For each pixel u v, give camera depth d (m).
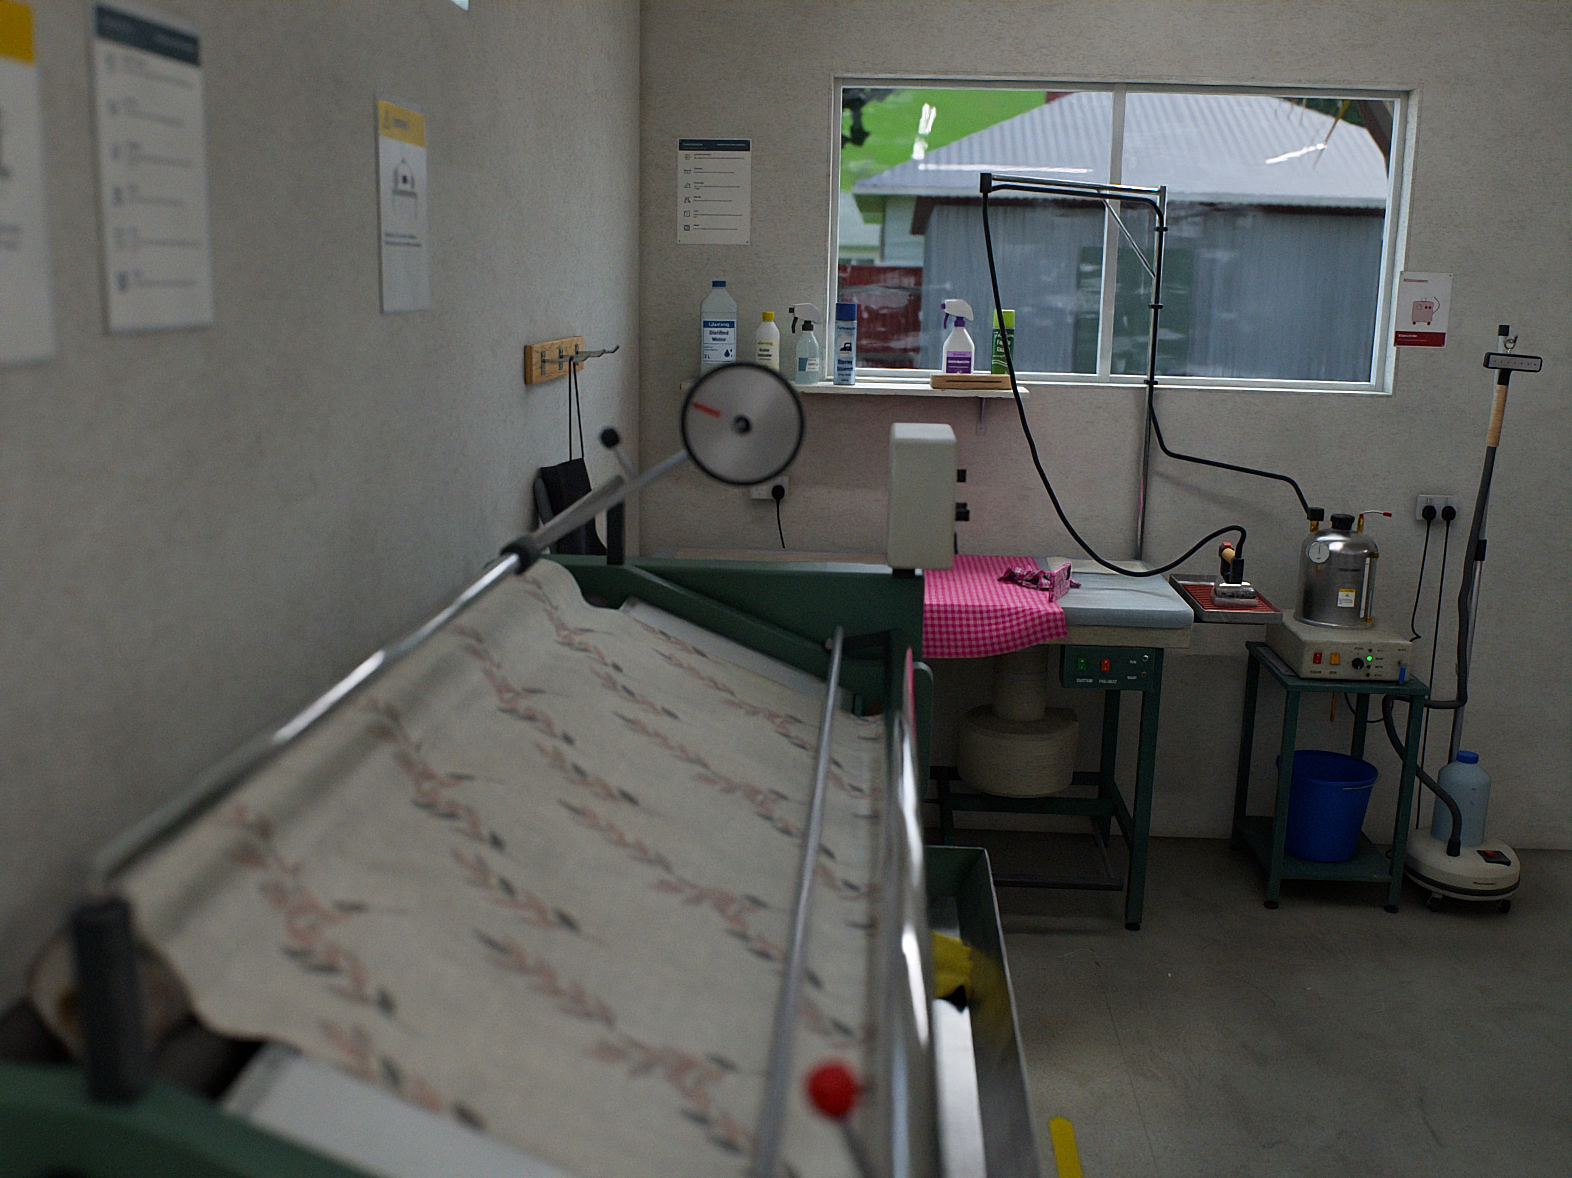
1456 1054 3.204
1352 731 4.376
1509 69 3.946
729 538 4.387
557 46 3.087
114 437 1.347
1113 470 4.262
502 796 1.567
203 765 1.555
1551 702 4.313
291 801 1.302
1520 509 4.199
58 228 1.237
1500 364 3.769
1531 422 4.145
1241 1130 2.909
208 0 1.493
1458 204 4.033
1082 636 3.627
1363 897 4.048
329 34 1.827
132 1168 0.861
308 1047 1.042
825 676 2.533
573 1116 1.103
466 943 1.268
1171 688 4.388
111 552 1.349
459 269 2.441
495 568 1.710
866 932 1.606
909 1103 1.049
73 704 1.291
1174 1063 3.166
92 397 1.305
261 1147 0.877
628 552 4.213
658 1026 1.273
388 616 2.145
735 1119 1.189
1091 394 4.220
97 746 1.334
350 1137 0.978
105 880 0.837
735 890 1.597
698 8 4.070
